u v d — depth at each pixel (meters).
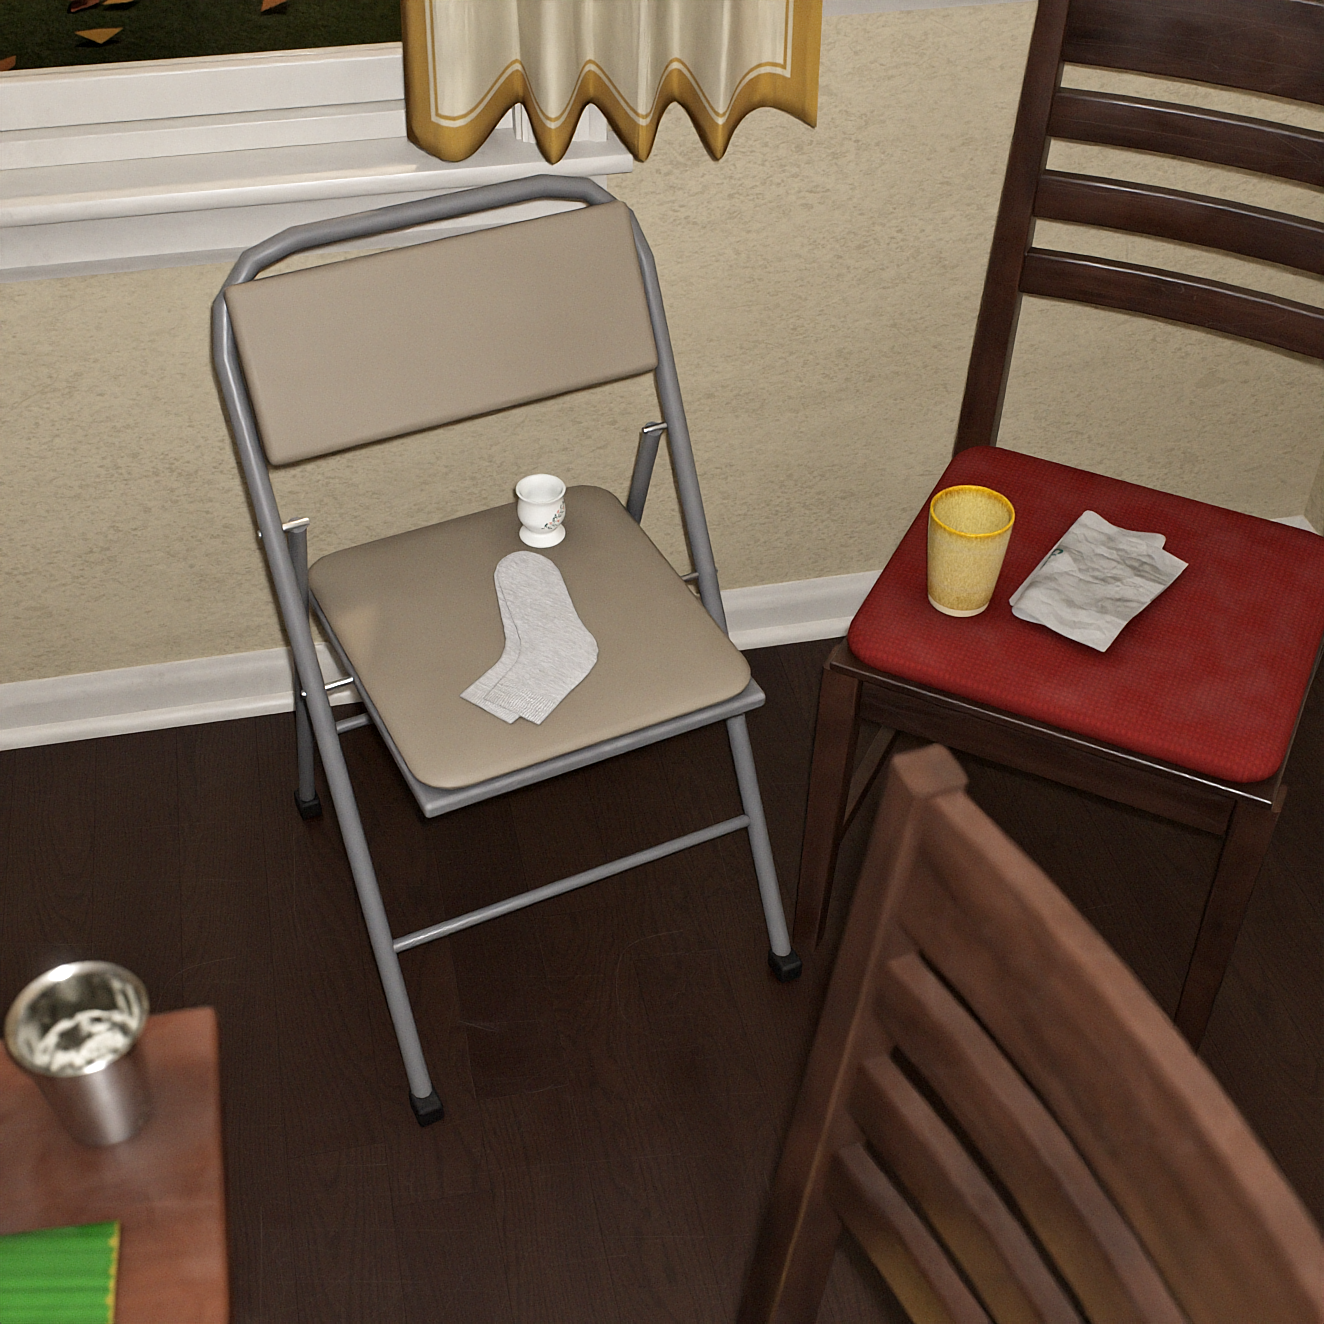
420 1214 1.787
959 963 0.900
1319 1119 1.885
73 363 1.965
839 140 1.987
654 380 2.145
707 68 1.732
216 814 2.190
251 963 2.019
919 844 0.903
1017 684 1.692
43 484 2.057
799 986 2.006
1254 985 2.016
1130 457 2.390
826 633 2.446
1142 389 2.317
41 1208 0.940
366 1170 1.823
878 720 1.793
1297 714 1.710
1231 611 1.770
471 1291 1.726
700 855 2.150
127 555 2.147
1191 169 2.112
